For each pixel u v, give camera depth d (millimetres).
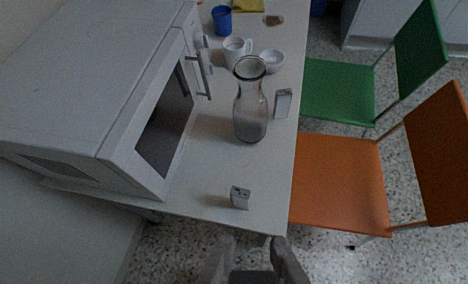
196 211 571
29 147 387
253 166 624
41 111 407
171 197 593
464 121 582
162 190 547
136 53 473
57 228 737
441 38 727
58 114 401
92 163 391
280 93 606
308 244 1188
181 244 1222
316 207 840
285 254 238
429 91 1647
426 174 667
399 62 922
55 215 722
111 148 362
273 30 918
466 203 540
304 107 1074
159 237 1246
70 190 618
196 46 597
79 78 445
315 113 1053
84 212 838
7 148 427
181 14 539
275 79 782
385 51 1075
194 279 1137
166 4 561
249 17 971
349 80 1143
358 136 1494
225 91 767
